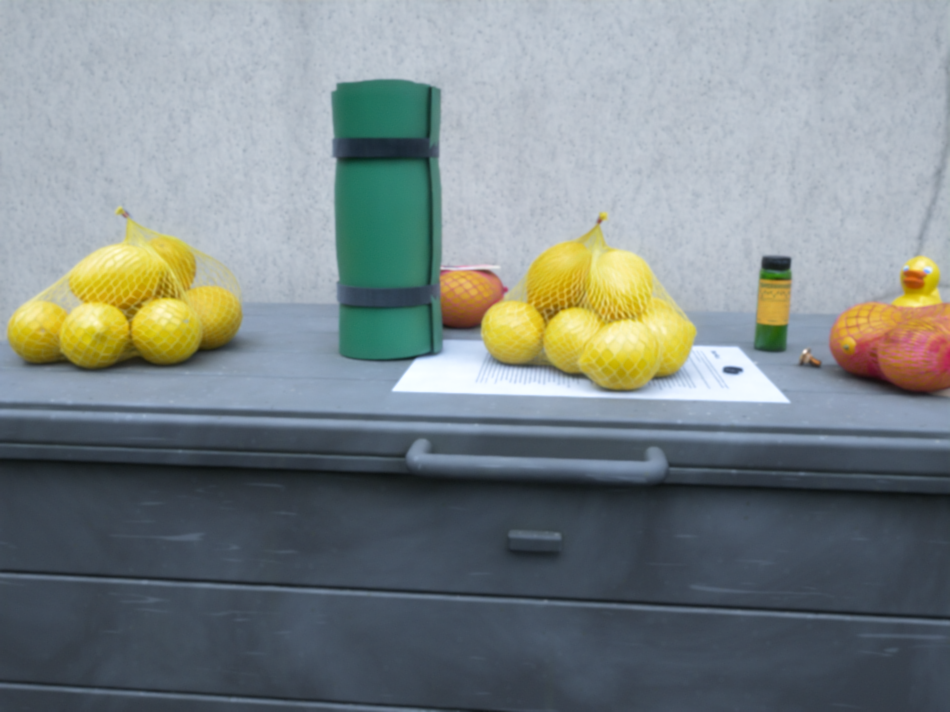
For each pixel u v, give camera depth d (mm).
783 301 950
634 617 748
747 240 1276
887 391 798
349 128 868
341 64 1280
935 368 757
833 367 892
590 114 1262
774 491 715
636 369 766
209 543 771
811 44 1216
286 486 754
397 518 750
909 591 721
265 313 1192
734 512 722
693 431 703
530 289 888
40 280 1389
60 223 1368
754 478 699
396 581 762
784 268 944
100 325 833
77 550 785
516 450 712
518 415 716
